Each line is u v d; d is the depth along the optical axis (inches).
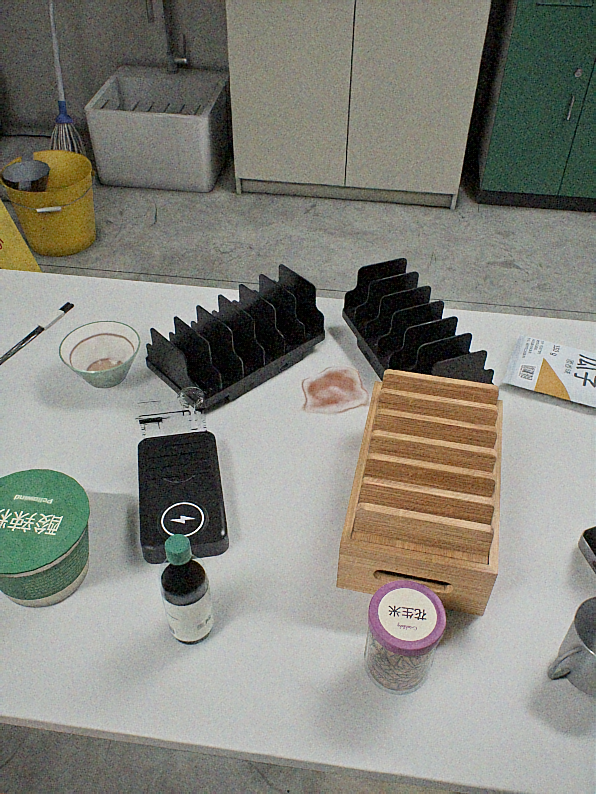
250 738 30.71
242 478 40.68
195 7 120.34
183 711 31.49
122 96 126.71
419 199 118.71
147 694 32.01
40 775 57.07
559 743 30.63
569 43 100.01
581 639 30.64
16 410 44.35
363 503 32.78
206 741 30.61
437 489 33.37
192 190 121.53
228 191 122.12
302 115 110.06
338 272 105.64
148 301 52.16
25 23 125.96
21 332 49.62
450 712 31.53
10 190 100.93
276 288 46.11
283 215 116.76
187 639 32.96
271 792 56.29
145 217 116.10
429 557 32.85
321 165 115.14
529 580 36.17
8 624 34.34
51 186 111.20
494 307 99.95
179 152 117.07
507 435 43.10
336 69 104.76
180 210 117.68
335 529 38.27
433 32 99.62
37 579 32.54
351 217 116.44
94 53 127.85
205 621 32.60
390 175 114.68
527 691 32.20
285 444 42.50
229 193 121.65
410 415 36.72
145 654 33.32
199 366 44.25
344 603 35.21
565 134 108.51
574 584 36.02
